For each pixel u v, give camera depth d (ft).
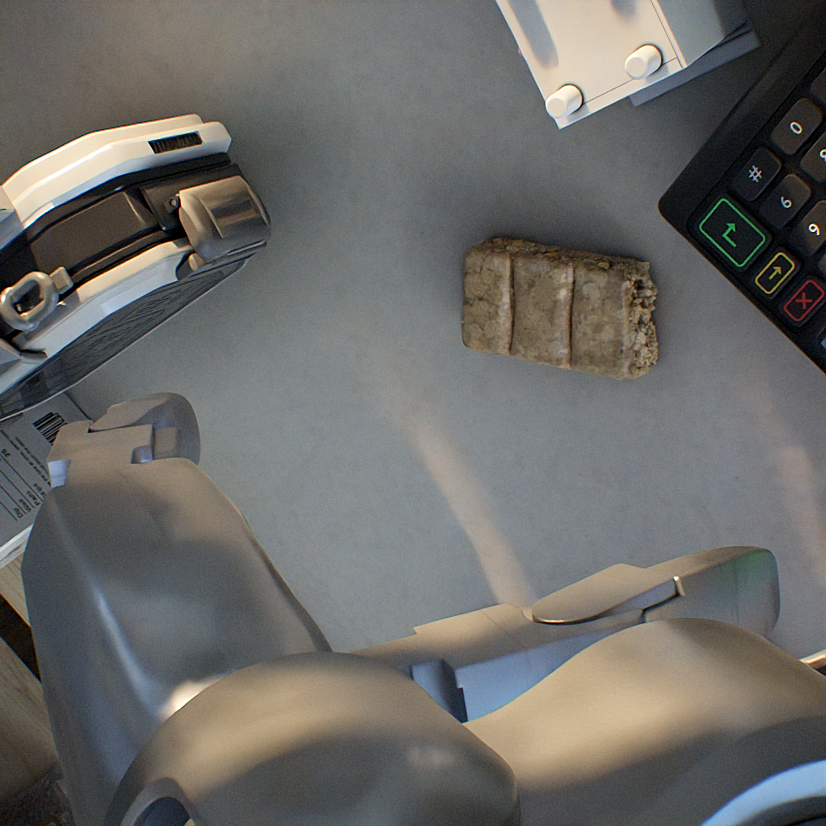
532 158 1.536
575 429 1.655
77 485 0.831
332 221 1.680
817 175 1.269
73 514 0.788
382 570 1.875
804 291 1.305
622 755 0.547
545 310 1.544
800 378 1.508
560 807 0.536
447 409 1.722
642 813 0.513
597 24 1.203
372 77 1.578
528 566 1.768
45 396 1.787
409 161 1.602
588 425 1.645
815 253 1.300
